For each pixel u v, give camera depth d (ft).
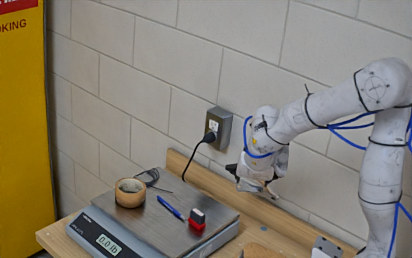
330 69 4.295
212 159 5.630
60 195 8.447
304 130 3.403
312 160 4.729
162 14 5.436
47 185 7.855
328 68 4.305
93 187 7.571
